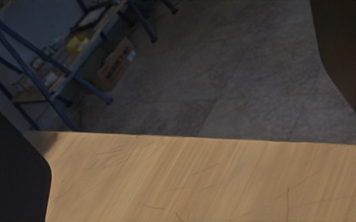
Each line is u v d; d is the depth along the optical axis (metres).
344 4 0.050
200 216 0.193
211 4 2.619
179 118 1.927
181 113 1.947
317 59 1.614
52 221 0.270
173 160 0.235
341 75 0.063
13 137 0.073
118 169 0.265
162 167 0.237
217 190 0.197
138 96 2.354
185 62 2.287
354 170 0.161
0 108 2.688
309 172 0.172
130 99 2.391
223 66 2.008
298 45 1.753
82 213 0.255
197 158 0.223
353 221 0.147
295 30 1.844
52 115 2.911
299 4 1.974
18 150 0.073
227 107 1.756
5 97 2.710
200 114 1.844
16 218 0.066
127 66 2.746
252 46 1.972
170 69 2.341
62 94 2.963
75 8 3.056
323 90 1.476
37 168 0.077
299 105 1.497
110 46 2.917
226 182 0.197
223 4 2.507
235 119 1.666
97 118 2.489
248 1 2.327
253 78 1.786
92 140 0.316
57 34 2.957
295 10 1.959
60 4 2.977
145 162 0.251
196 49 2.314
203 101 1.902
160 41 2.717
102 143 0.303
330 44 0.063
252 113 1.627
